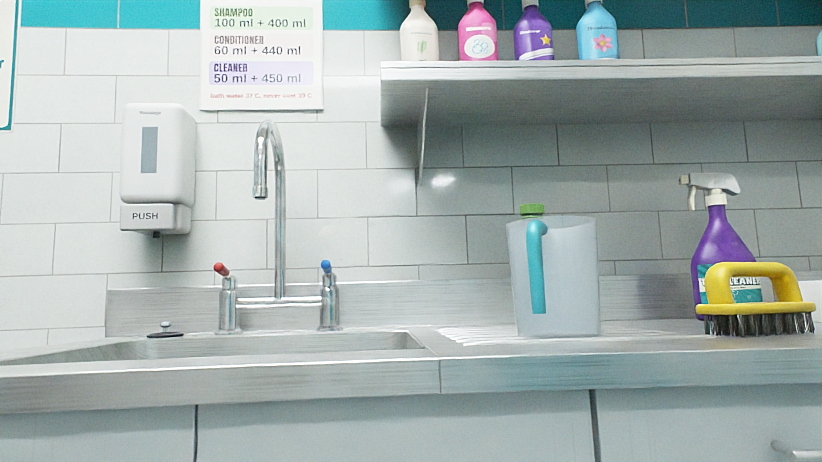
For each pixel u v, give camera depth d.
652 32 1.160
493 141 1.108
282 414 0.466
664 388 0.486
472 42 0.986
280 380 0.441
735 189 0.973
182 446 0.458
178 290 1.016
